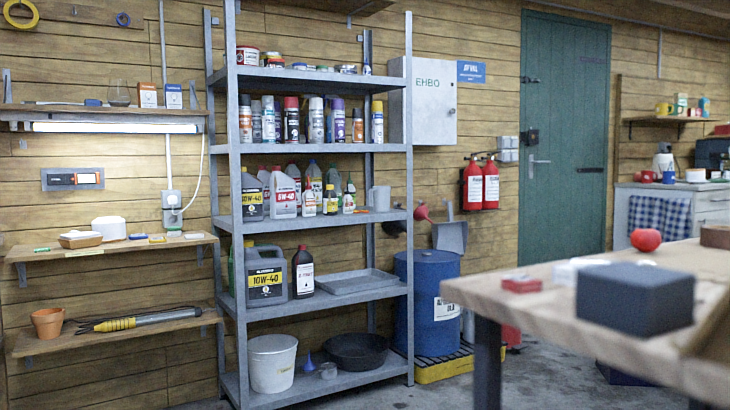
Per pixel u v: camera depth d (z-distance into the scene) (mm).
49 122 1972
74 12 1958
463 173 2965
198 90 2244
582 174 3602
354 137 2309
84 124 1914
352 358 2336
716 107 4344
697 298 836
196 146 2255
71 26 1986
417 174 2876
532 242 3392
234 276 1998
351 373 2354
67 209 2024
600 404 2254
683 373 584
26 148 1937
